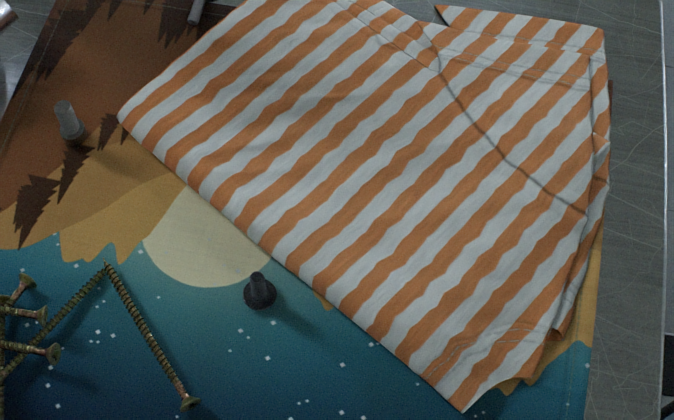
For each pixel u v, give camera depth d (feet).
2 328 1.134
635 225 1.249
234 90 1.292
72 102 1.311
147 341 1.134
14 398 1.111
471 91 1.301
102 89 1.322
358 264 1.166
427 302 1.139
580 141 1.272
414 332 1.114
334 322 1.171
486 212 1.215
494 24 1.389
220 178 1.213
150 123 1.253
